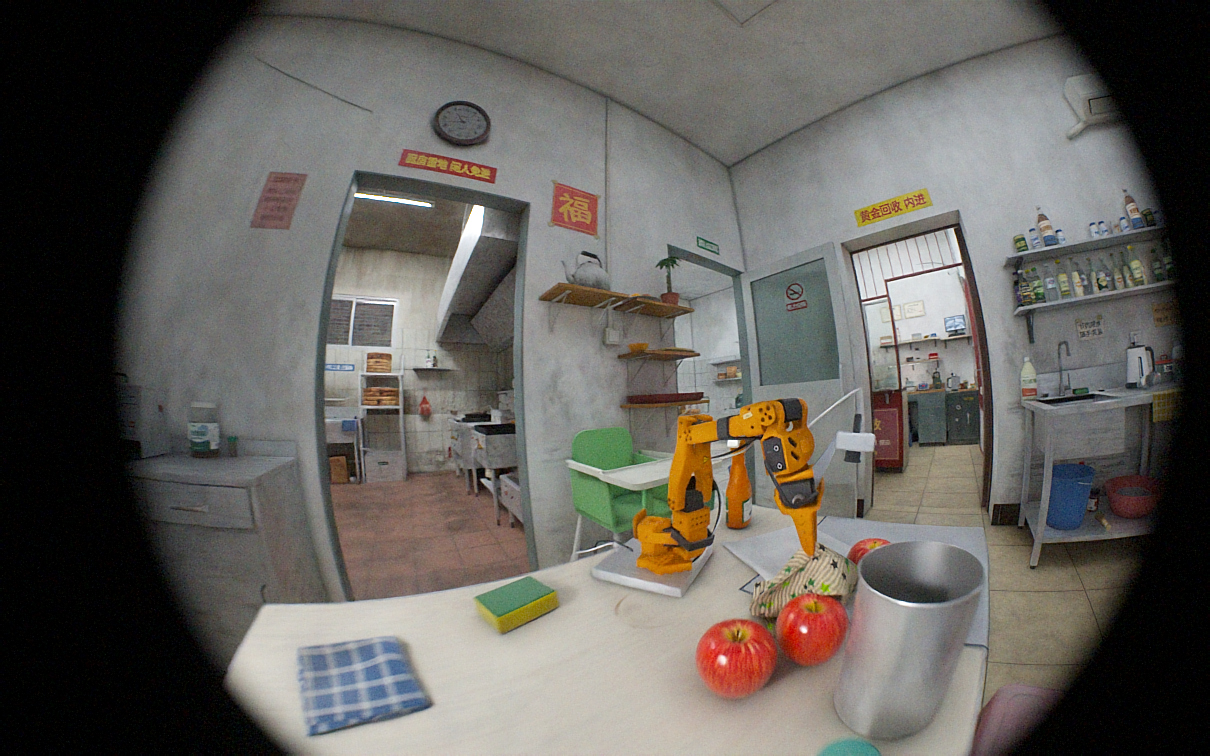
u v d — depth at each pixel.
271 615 0.169
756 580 0.417
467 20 1.154
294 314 0.842
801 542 0.283
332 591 0.759
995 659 0.413
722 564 0.484
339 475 2.796
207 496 0.331
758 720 0.168
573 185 1.783
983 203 1.301
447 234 3.806
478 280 3.311
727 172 2.959
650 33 1.480
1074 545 0.617
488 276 3.238
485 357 4.746
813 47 1.465
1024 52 0.680
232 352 0.642
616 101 2.096
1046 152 0.851
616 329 1.822
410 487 3.111
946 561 0.176
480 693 0.193
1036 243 0.969
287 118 0.711
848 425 1.969
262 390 0.729
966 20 0.776
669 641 0.299
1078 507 0.598
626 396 1.861
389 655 0.194
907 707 0.107
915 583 0.194
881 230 1.903
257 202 0.687
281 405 0.781
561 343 1.641
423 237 3.747
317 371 0.897
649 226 2.143
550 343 1.602
